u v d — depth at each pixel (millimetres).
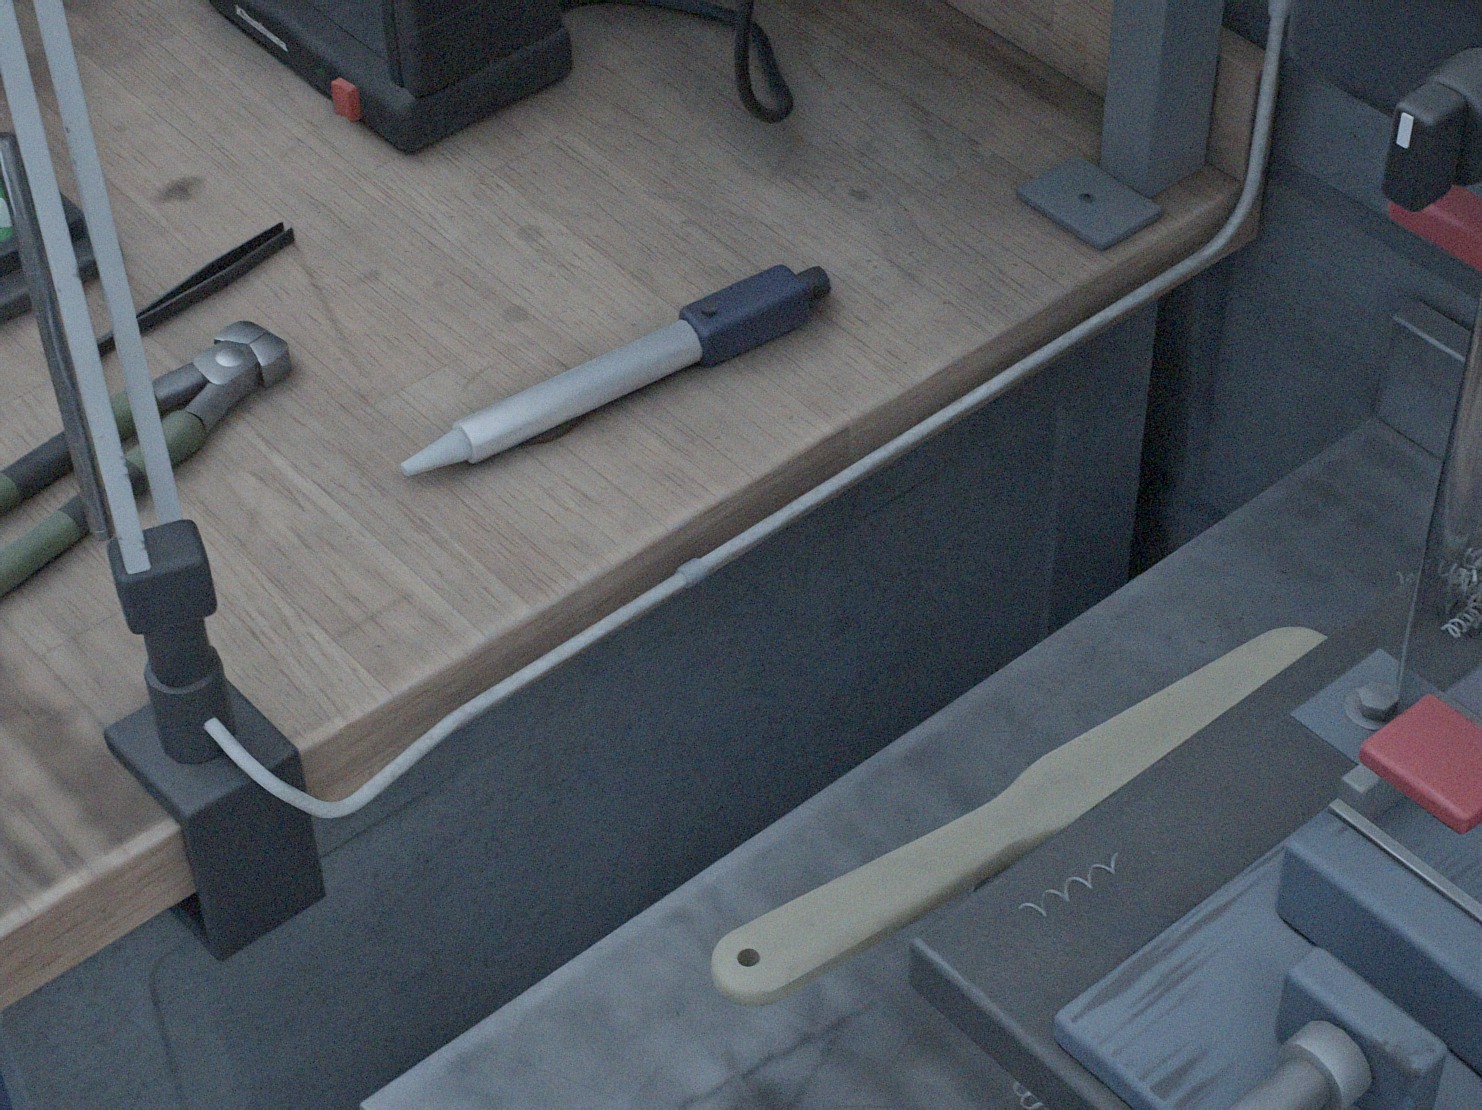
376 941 1228
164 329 1248
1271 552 1251
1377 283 1299
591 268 1272
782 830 1145
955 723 1184
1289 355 1370
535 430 1184
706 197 1307
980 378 1246
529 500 1167
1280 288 1352
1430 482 1281
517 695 1197
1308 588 1236
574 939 1333
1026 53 1381
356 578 1137
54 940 1037
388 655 1107
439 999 1285
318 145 1340
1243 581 1239
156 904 1064
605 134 1342
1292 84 1280
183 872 1065
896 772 1166
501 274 1270
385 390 1217
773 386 1214
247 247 1279
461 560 1143
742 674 1307
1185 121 1283
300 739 1077
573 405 1189
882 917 1028
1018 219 1291
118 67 1387
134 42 1402
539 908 1299
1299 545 1254
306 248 1286
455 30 1302
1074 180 1302
